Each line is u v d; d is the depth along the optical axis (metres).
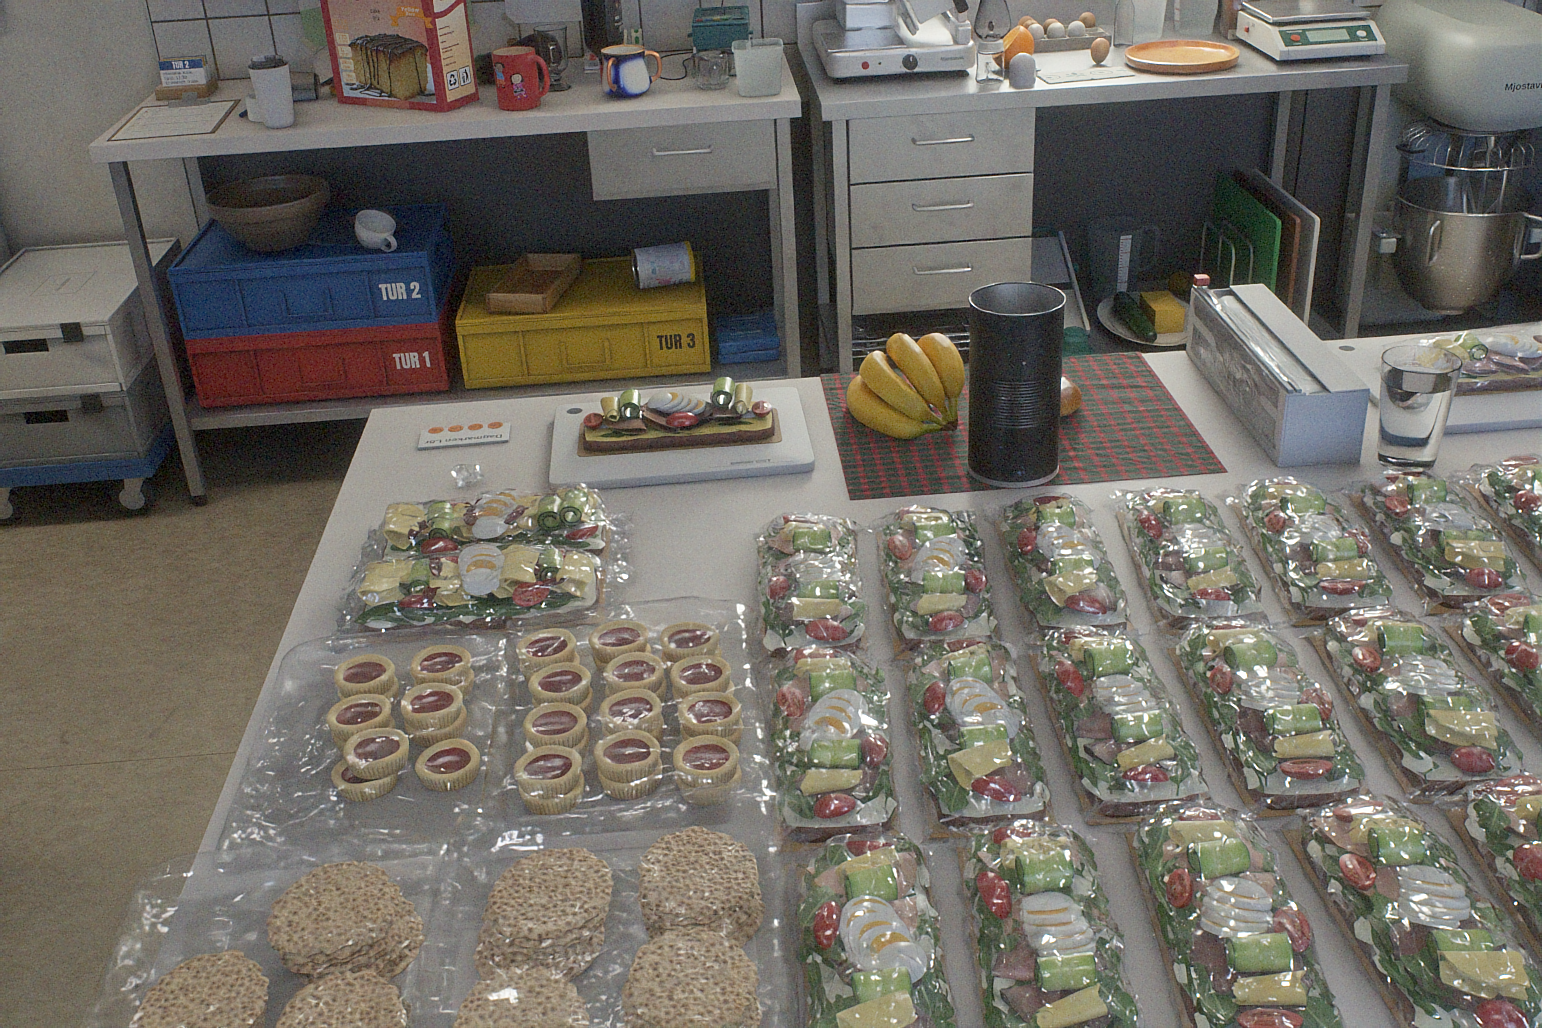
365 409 3.759
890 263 3.584
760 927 1.117
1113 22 3.973
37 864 2.645
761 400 1.847
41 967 2.425
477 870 1.186
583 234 4.156
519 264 3.949
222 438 4.169
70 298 3.683
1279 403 1.691
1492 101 3.503
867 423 1.832
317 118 3.491
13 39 3.833
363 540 1.666
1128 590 1.499
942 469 1.745
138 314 3.734
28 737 2.979
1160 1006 1.032
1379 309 4.165
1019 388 1.642
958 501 1.678
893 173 3.486
